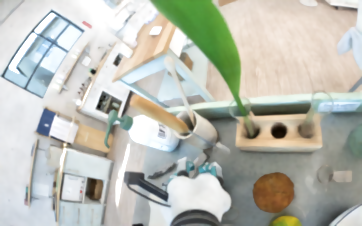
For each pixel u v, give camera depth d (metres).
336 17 0.548
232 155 0.305
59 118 1.615
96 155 2.208
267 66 1.081
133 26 2.308
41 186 1.349
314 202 0.154
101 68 1.954
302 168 0.197
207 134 0.290
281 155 0.235
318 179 0.164
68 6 1.492
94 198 1.790
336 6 0.483
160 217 0.347
